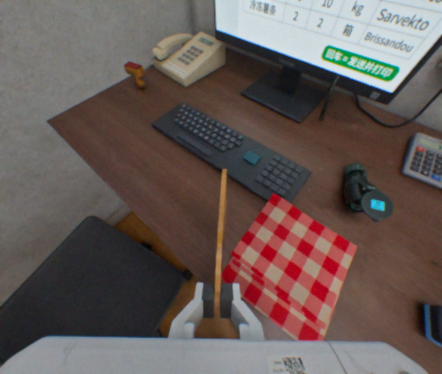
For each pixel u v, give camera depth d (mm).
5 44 457
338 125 513
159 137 508
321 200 401
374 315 298
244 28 486
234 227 377
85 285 572
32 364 82
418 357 272
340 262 333
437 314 270
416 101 490
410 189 409
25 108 550
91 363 83
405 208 387
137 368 82
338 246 347
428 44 304
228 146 461
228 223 381
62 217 853
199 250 356
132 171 454
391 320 295
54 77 559
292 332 289
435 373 263
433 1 274
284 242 355
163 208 402
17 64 490
